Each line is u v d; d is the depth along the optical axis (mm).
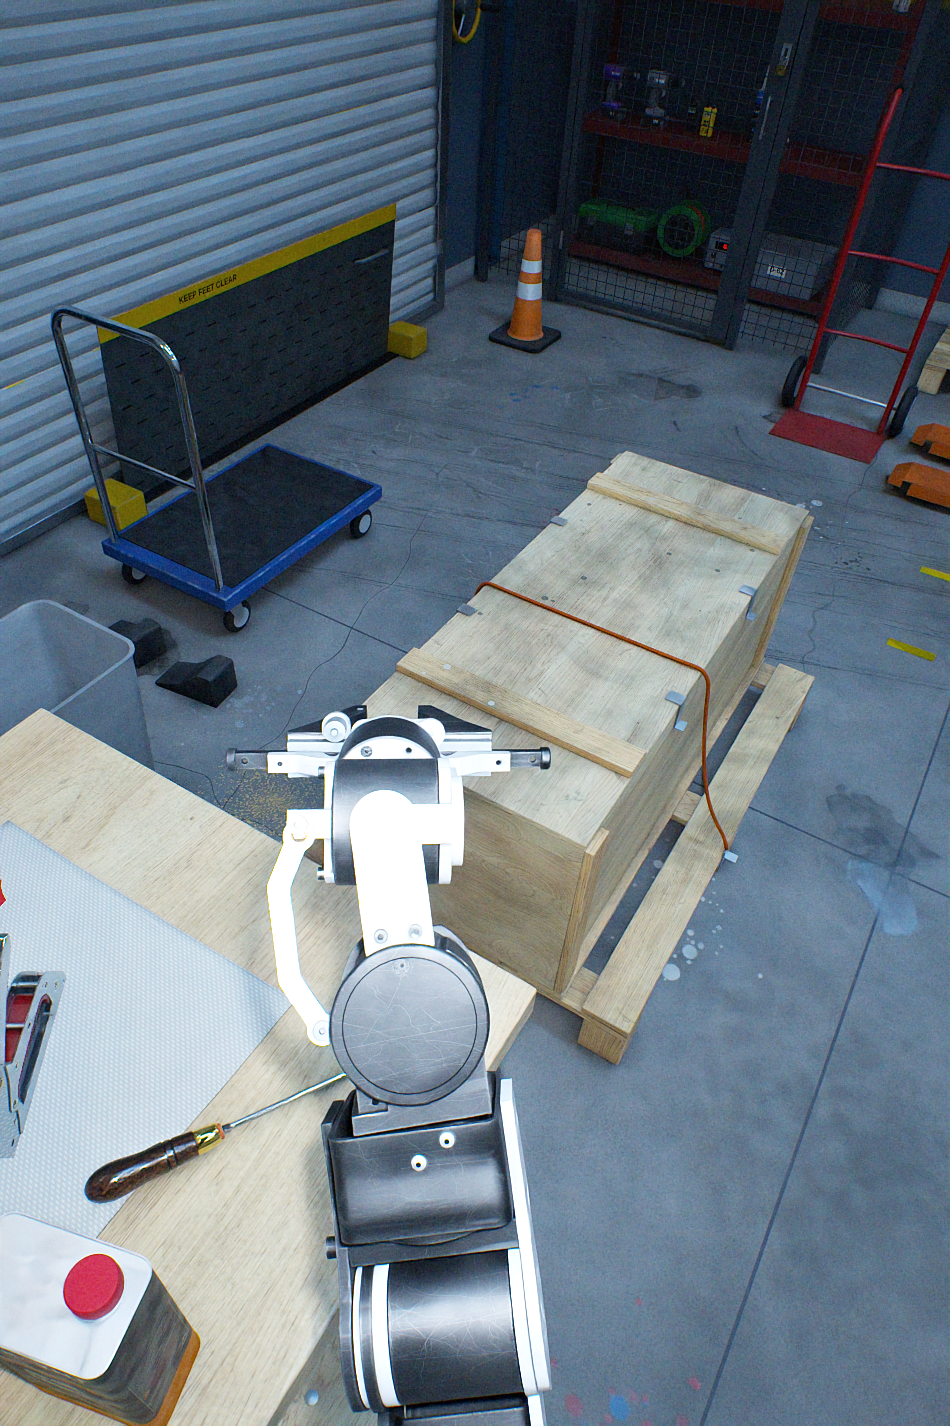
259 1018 885
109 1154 791
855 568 3070
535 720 1615
